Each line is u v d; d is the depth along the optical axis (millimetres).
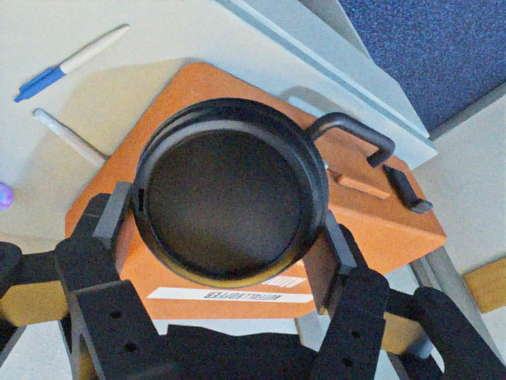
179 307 572
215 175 128
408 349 122
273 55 439
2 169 486
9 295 100
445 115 2049
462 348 104
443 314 114
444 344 106
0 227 582
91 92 423
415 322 117
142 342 80
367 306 111
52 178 520
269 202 130
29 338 546
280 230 133
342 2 1353
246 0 422
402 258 629
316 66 481
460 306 1759
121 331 82
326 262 137
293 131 130
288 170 127
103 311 85
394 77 1722
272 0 489
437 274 1853
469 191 1941
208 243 135
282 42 442
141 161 127
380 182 550
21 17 342
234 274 137
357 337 95
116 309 86
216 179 129
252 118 123
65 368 556
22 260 103
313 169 129
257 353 91
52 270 106
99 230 118
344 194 457
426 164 2118
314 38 528
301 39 484
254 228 133
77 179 534
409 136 637
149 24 375
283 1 521
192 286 517
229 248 135
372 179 537
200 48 410
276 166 127
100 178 506
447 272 1825
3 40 355
